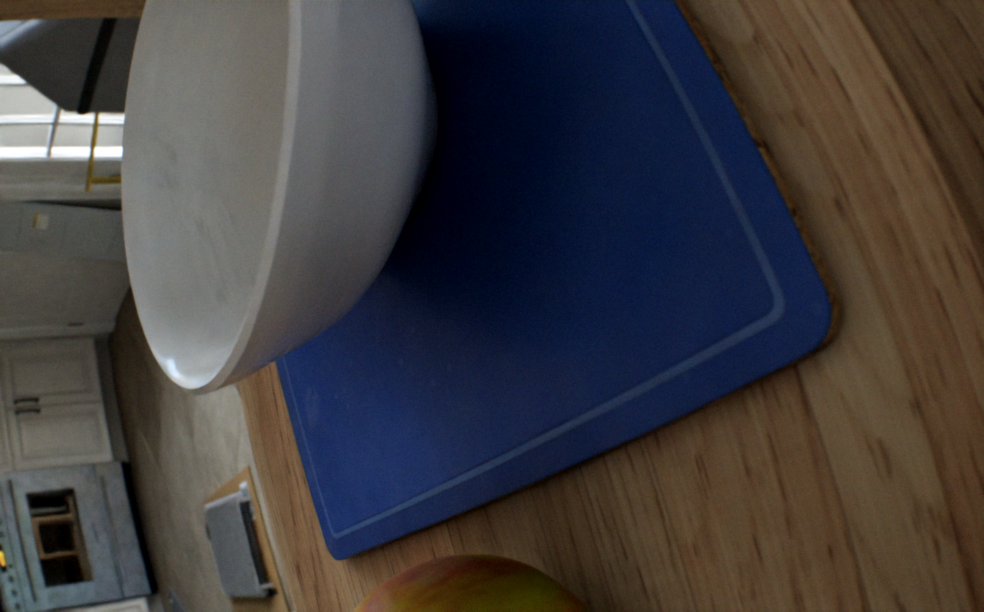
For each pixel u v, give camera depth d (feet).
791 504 0.454
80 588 10.967
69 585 10.867
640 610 0.554
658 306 0.508
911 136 0.379
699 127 0.472
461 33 0.652
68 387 12.357
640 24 0.501
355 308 0.812
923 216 0.378
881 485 0.404
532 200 0.596
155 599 12.020
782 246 0.433
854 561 0.417
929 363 0.380
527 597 0.527
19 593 10.263
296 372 0.935
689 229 0.484
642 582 0.552
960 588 0.359
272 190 0.828
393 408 0.765
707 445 0.505
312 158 0.464
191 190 0.826
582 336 0.563
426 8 0.691
